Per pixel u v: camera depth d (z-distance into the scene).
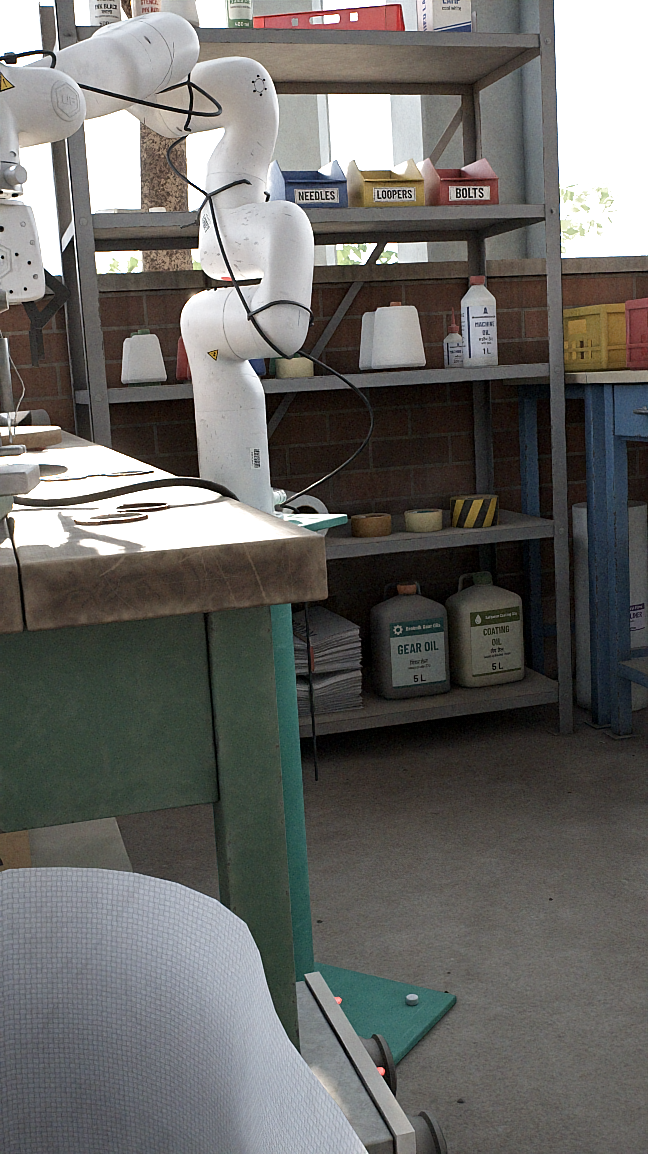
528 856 2.406
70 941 0.565
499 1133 1.541
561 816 2.607
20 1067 0.573
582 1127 1.543
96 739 0.754
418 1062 1.712
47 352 3.173
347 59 3.020
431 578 3.560
